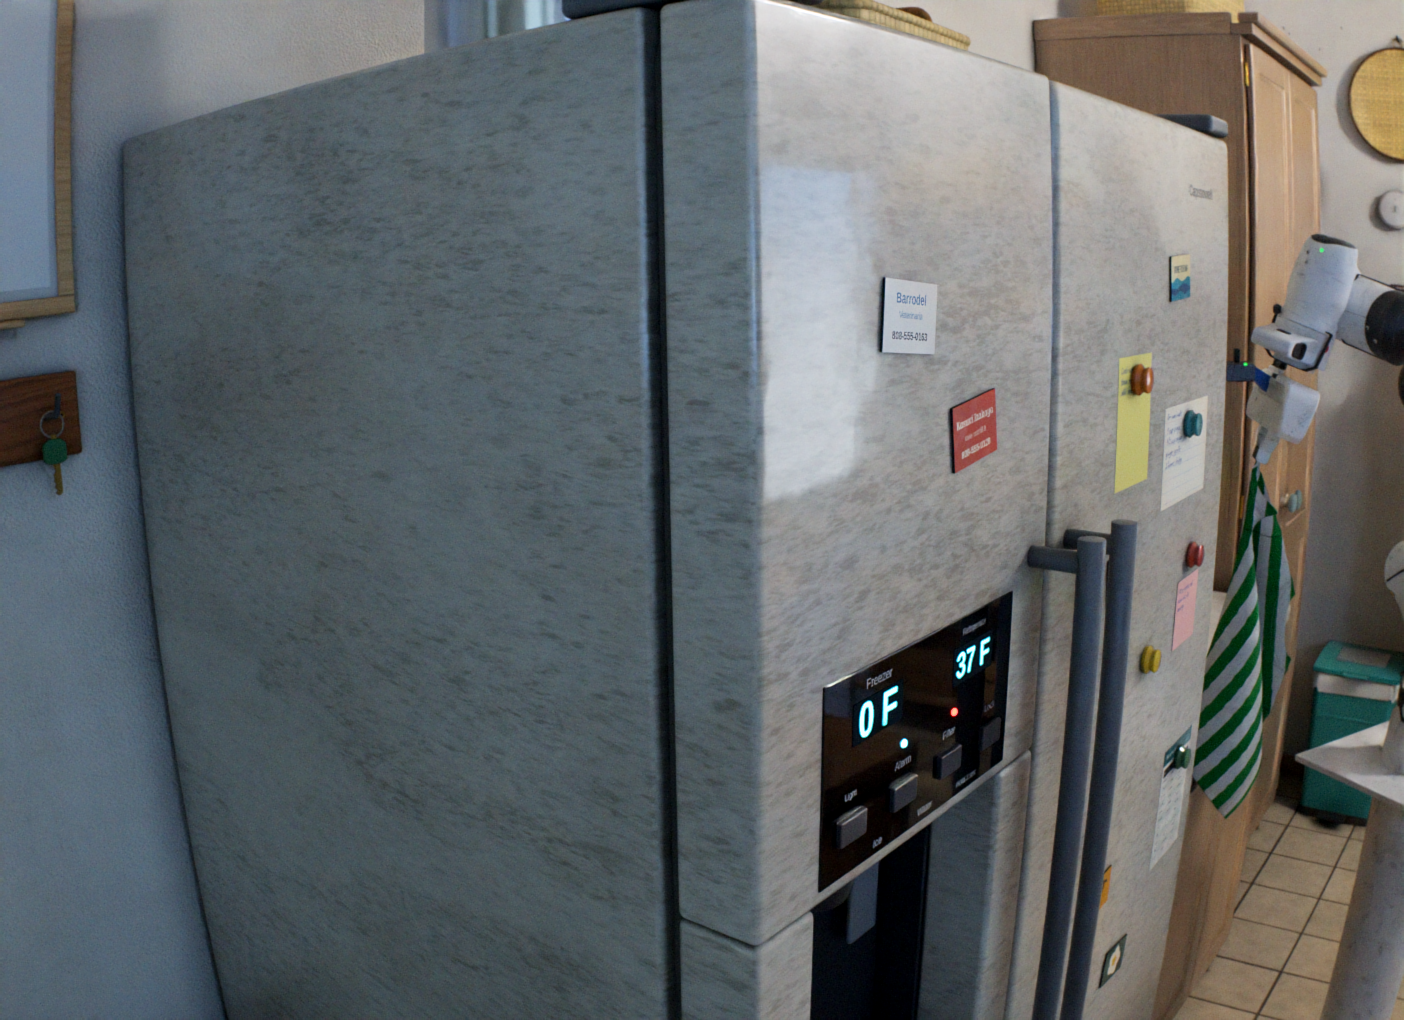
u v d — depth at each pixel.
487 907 0.876
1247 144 2.307
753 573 0.659
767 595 0.665
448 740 0.867
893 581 0.768
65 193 1.042
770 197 0.625
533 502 0.762
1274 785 3.172
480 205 0.749
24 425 1.042
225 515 1.033
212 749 1.139
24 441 1.044
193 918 1.256
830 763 0.736
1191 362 1.202
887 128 0.704
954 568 0.830
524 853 0.833
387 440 0.853
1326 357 1.474
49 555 1.094
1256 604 1.575
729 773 0.694
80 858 1.143
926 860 0.999
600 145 0.676
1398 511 3.282
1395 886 1.850
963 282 0.794
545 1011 0.855
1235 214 2.340
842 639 0.730
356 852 0.987
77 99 1.046
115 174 1.093
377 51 1.308
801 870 0.730
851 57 0.667
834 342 0.685
